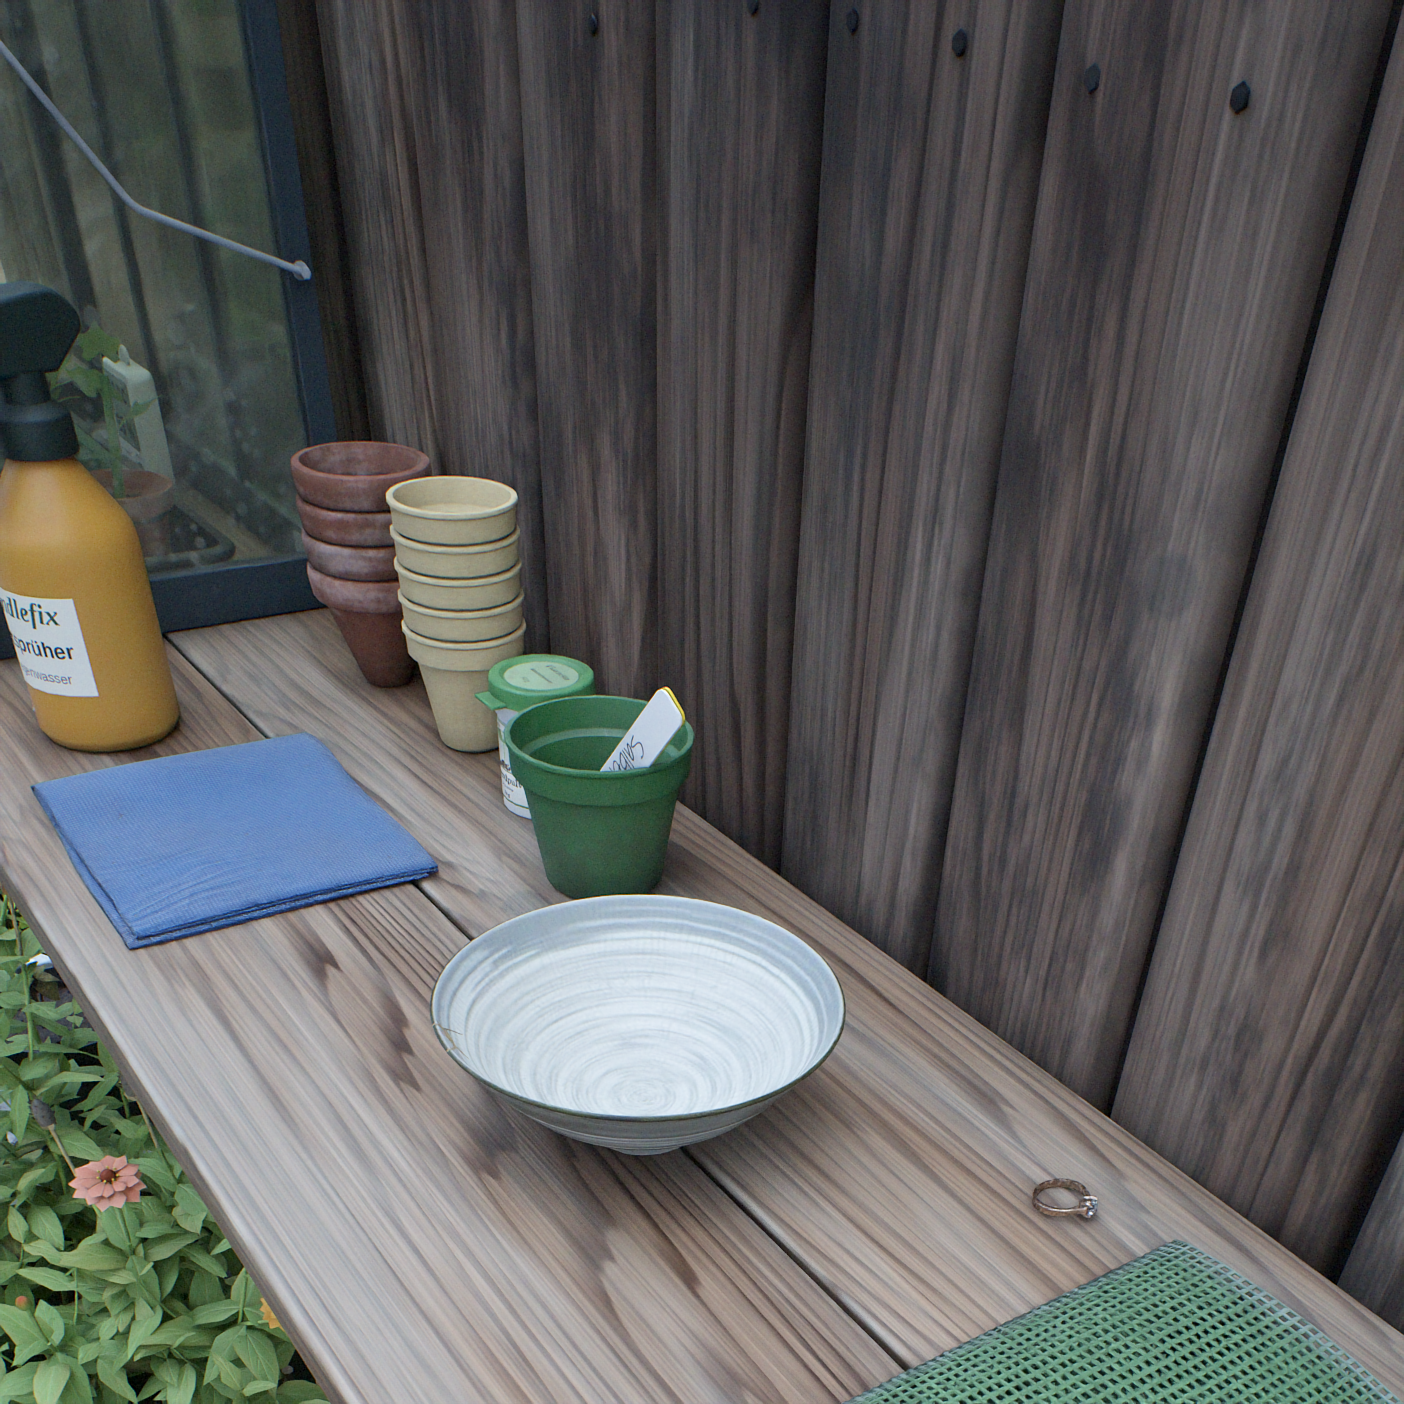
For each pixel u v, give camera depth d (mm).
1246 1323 467
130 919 606
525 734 632
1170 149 393
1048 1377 436
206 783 691
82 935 602
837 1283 474
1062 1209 500
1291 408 411
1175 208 398
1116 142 405
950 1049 576
